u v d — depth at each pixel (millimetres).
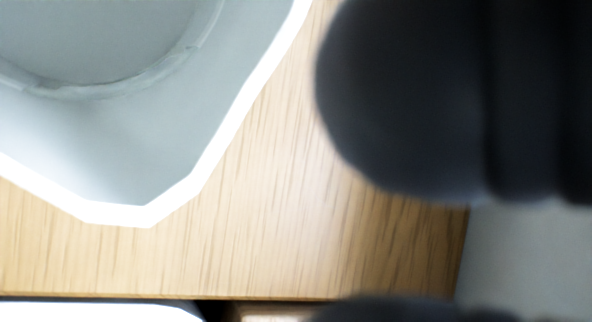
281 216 250
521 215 246
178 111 145
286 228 251
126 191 116
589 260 211
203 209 238
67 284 226
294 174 248
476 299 268
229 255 245
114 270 231
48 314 225
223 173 238
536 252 236
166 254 236
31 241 219
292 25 113
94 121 160
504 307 250
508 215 254
